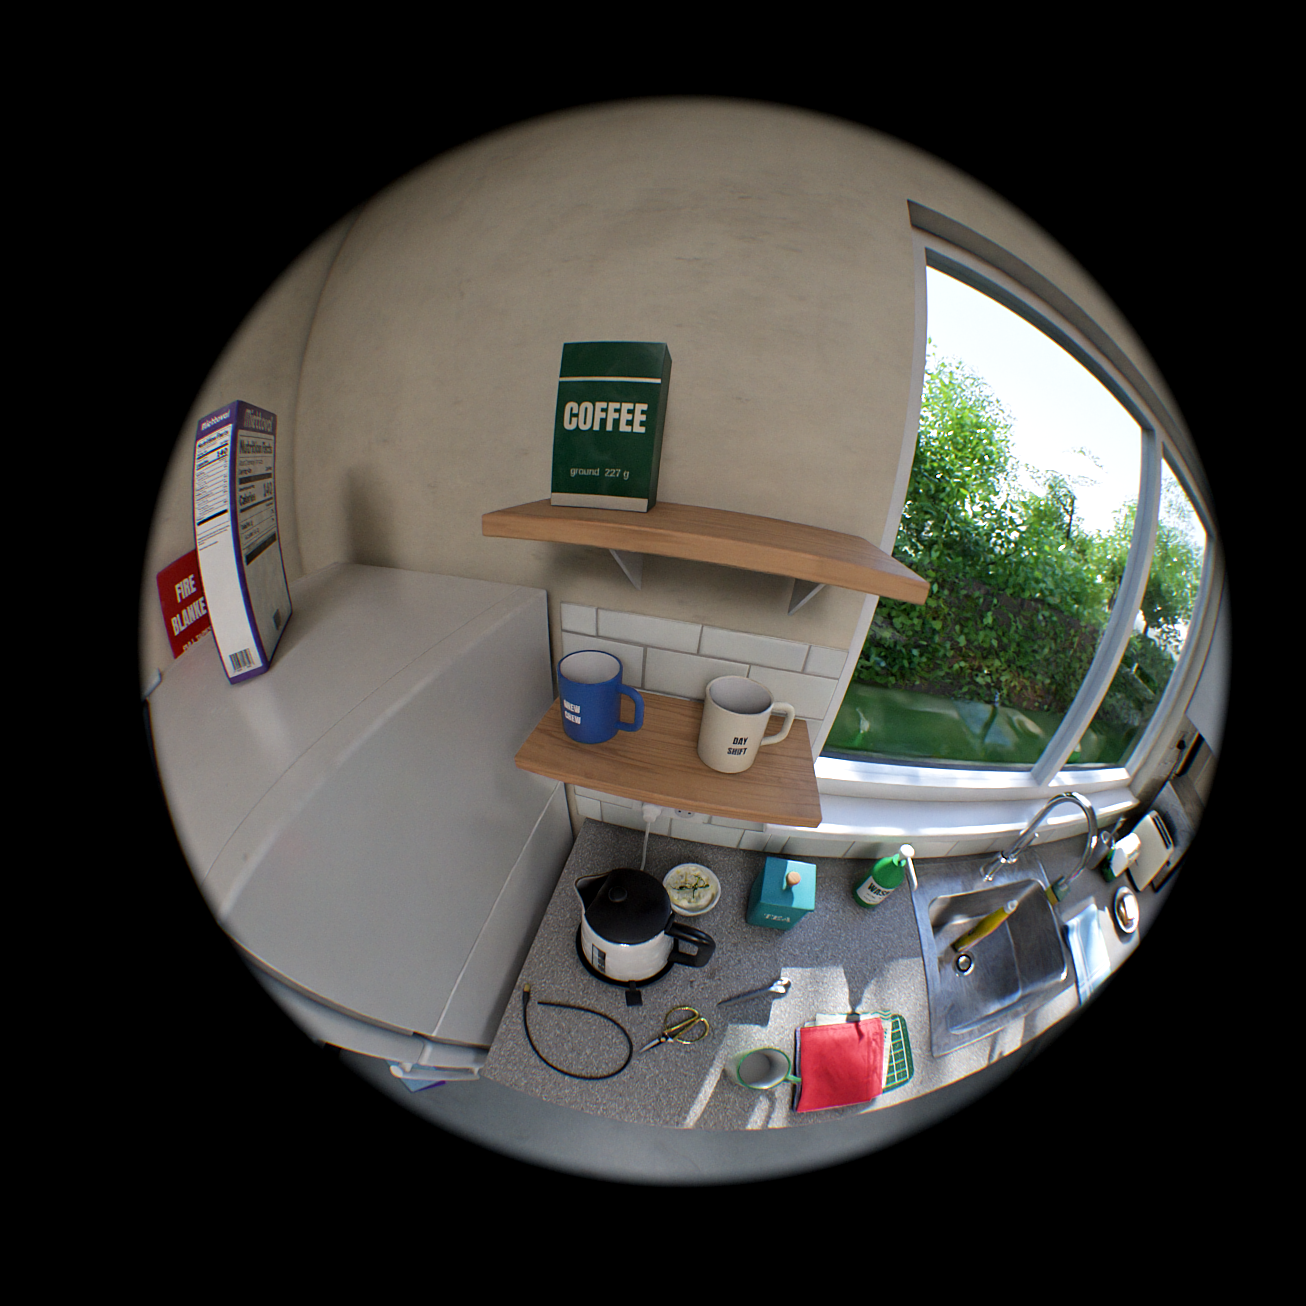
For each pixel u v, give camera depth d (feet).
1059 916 1.304
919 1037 0.921
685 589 1.598
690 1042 1.114
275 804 0.380
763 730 1.340
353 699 0.739
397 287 0.959
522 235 0.878
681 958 1.457
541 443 1.389
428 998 0.669
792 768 1.447
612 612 1.684
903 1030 1.008
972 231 0.501
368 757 0.661
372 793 0.665
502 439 1.395
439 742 0.960
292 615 1.043
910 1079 0.632
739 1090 0.824
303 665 0.792
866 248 0.779
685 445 1.329
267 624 0.745
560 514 0.931
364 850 0.604
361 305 0.978
